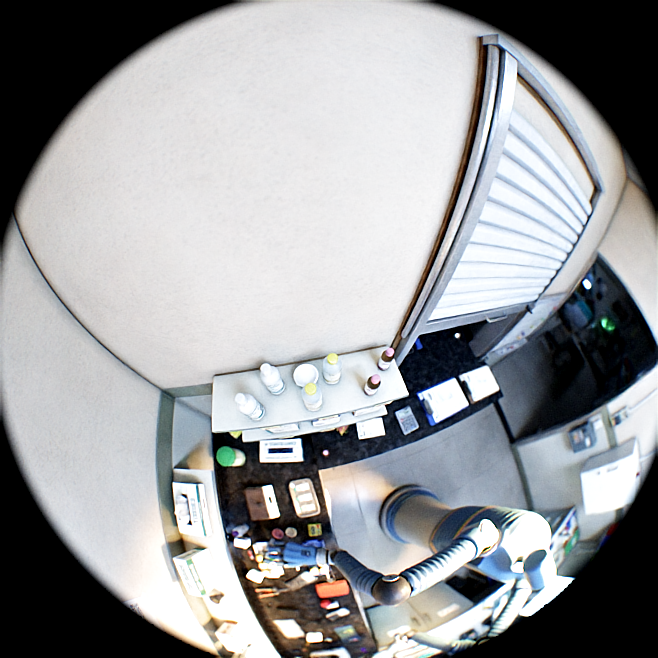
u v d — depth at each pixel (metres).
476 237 0.359
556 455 0.912
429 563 0.268
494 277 0.511
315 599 0.398
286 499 0.815
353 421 0.802
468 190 0.260
